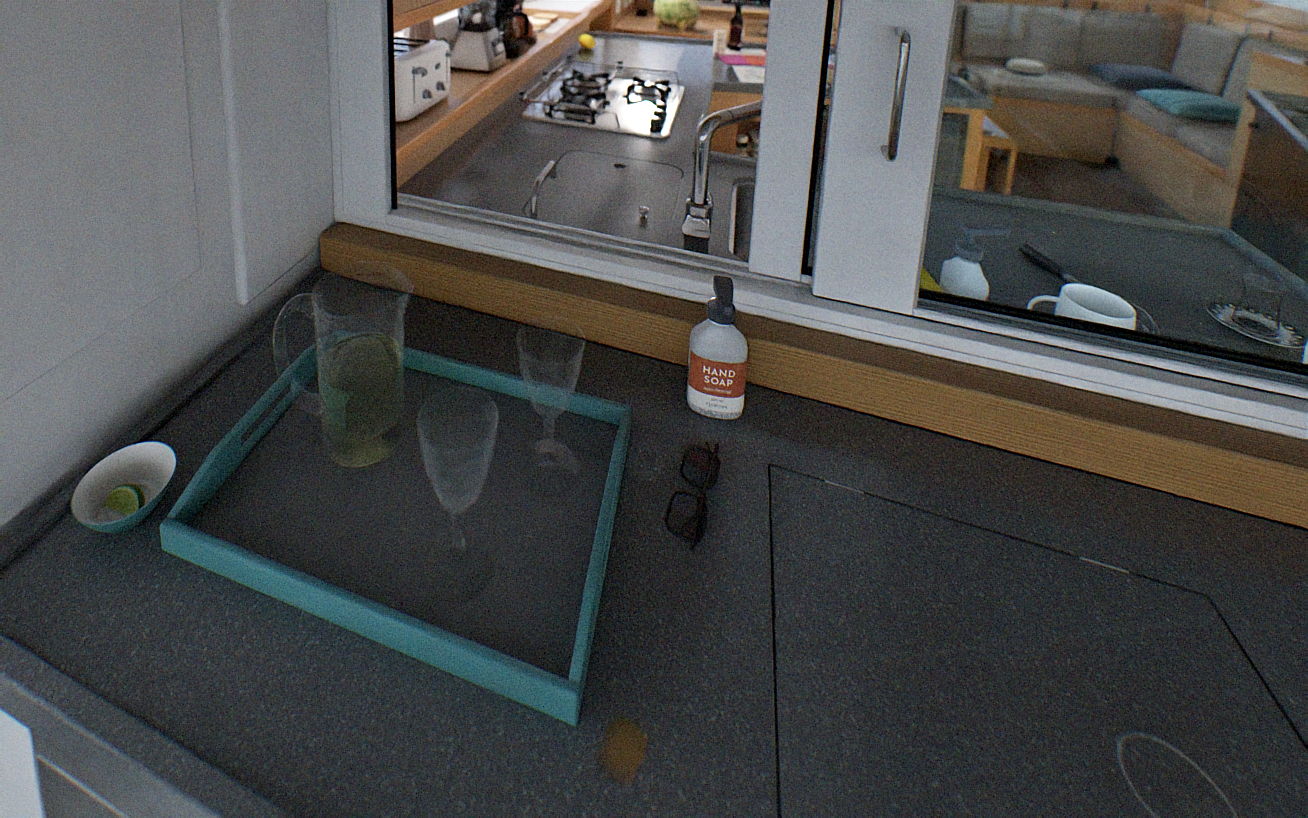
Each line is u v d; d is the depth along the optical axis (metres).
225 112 0.874
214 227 0.876
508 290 0.955
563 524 0.647
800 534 0.649
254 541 0.625
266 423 0.755
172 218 0.800
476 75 2.081
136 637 0.550
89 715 0.491
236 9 0.864
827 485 0.703
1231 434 0.697
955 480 0.712
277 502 0.665
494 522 0.648
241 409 0.793
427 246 1.039
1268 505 0.669
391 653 0.542
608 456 0.726
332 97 1.082
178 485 0.691
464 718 0.500
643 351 0.893
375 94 1.050
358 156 1.083
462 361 0.880
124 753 0.470
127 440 0.735
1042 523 0.664
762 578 0.606
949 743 0.490
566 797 0.457
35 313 0.649
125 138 0.730
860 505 0.681
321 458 0.717
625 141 1.673
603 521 0.608
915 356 0.807
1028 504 0.685
